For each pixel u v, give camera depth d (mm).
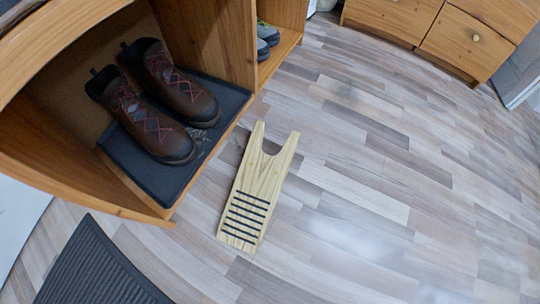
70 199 150
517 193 345
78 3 84
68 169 180
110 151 444
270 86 644
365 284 318
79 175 198
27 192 338
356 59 730
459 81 677
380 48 789
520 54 451
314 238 387
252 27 359
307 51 757
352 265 345
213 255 375
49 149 172
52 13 72
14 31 73
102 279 320
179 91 415
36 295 258
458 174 429
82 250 355
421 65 729
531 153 416
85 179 205
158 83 411
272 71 587
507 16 326
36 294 260
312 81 654
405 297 283
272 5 683
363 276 328
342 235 385
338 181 457
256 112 585
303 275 345
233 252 378
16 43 59
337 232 390
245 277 348
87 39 328
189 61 569
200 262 366
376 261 342
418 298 274
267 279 344
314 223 406
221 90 542
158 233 399
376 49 781
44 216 396
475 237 316
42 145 161
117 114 344
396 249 350
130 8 388
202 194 453
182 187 374
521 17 280
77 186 164
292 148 426
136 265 354
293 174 474
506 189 365
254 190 407
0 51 52
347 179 458
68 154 227
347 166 477
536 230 247
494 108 578
